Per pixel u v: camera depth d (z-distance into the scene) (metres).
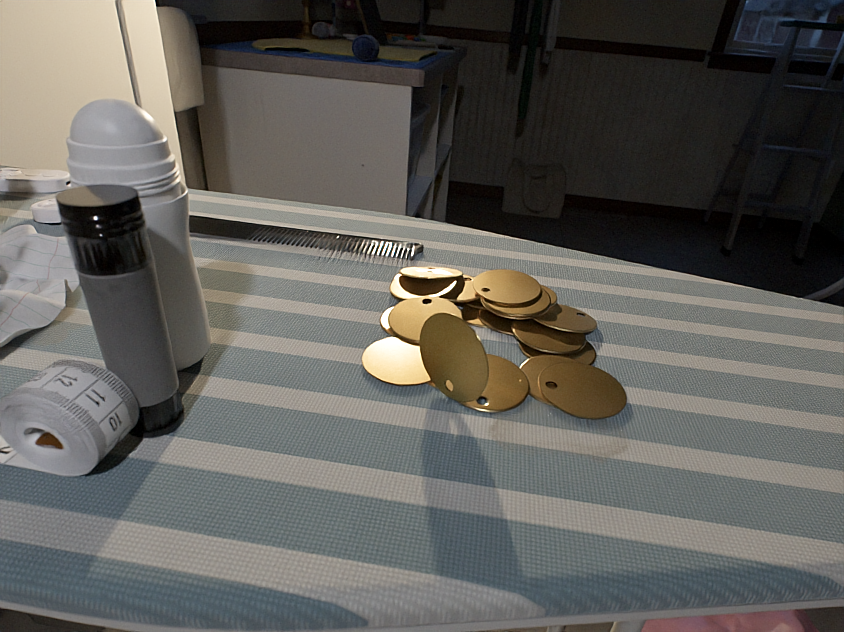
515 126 3.225
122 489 0.168
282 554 0.153
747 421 0.223
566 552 0.161
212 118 1.397
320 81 1.314
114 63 0.727
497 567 0.155
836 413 0.233
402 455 0.191
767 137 2.945
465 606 0.149
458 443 0.198
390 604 0.146
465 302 0.290
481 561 0.156
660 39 2.899
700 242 3.037
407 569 0.152
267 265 0.317
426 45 2.013
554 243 2.844
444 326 0.209
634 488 0.186
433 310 0.270
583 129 3.181
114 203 0.147
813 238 3.259
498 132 3.256
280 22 1.831
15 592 0.144
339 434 0.197
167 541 0.154
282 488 0.174
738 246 3.028
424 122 1.837
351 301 0.286
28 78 0.629
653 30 2.882
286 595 0.144
